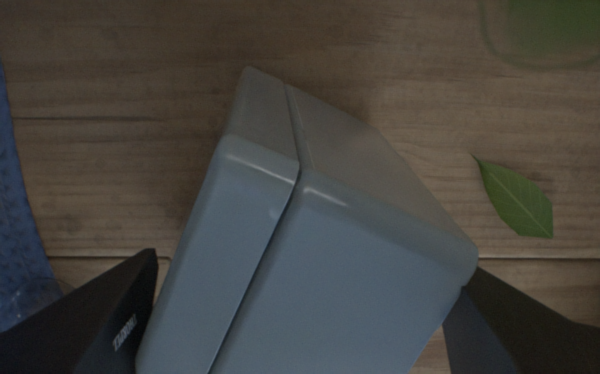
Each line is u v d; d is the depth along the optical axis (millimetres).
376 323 115
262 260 105
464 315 111
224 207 98
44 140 206
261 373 116
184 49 198
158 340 109
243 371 115
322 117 168
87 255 231
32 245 223
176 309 106
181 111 208
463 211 241
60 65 195
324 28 200
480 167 229
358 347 117
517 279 261
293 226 102
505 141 229
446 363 279
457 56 210
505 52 212
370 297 111
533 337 93
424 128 222
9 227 218
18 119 202
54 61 194
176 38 196
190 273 103
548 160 235
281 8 195
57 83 198
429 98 217
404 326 116
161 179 219
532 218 244
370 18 201
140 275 117
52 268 231
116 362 100
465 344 111
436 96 217
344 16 199
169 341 110
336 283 109
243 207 99
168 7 191
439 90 216
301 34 200
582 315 275
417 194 133
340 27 201
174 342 110
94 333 91
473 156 229
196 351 111
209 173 96
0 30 186
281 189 98
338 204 102
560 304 271
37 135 205
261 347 113
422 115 220
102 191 218
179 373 113
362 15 200
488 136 227
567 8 206
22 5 184
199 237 100
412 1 199
